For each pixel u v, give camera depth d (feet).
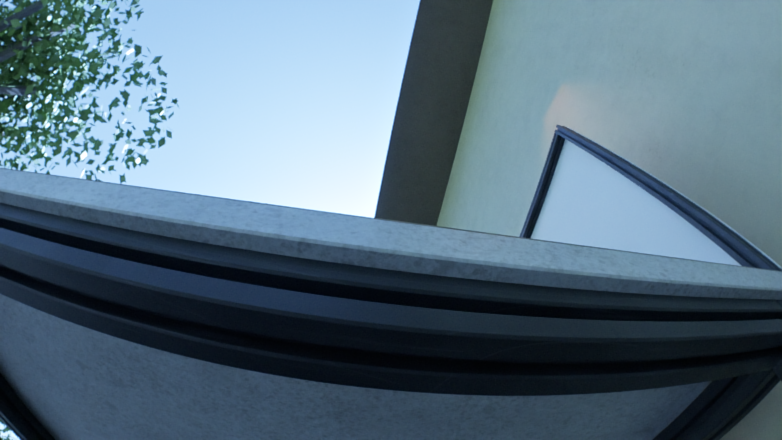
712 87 1.717
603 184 2.027
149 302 0.471
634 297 0.632
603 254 0.708
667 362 0.590
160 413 0.854
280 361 0.518
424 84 8.462
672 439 0.900
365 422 0.822
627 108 2.658
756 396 0.701
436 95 8.582
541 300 0.589
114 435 0.977
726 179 1.623
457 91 8.537
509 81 5.822
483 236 0.699
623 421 0.885
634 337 0.520
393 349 0.504
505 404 0.796
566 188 2.475
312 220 0.652
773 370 0.623
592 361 0.531
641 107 2.471
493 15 7.342
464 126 8.738
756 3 1.213
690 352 0.544
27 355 0.792
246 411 0.814
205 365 0.735
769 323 0.583
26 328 0.727
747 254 0.922
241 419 0.834
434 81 8.429
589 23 3.282
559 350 0.515
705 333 0.541
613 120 2.858
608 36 2.931
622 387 0.573
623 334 0.525
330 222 0.656
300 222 0.639
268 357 0.514
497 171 5.844
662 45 2.175
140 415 0.873
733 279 0.692
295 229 0.614
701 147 1.837
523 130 4.969
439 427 0.836
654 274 0.659
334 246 0.596
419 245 0.631
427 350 0.506
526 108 4.948
